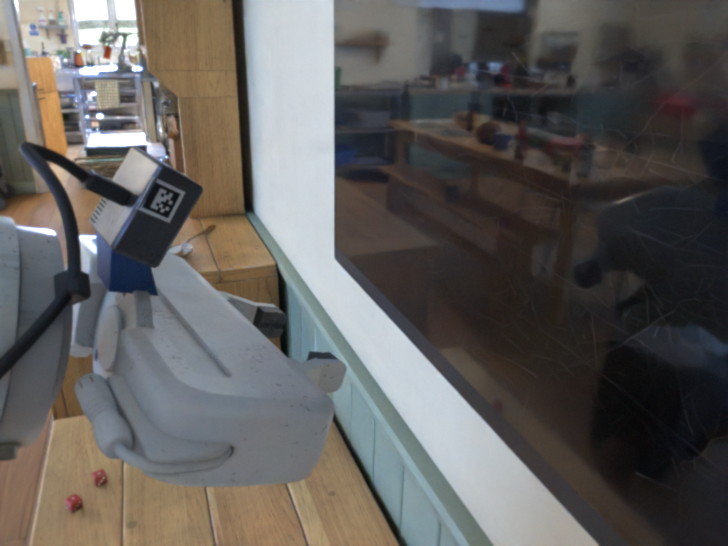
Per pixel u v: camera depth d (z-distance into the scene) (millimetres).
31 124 4955
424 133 410
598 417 275
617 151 245
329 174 873
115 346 263
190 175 1442
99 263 266
